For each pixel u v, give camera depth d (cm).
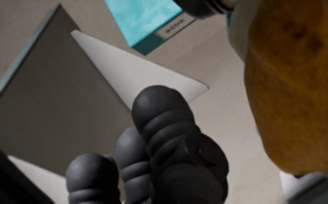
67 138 137.1
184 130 15.5
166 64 213.5
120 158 18.6
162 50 212.3
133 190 18.4
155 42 115.6
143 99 15.8
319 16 27.9
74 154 135.7
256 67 30.3
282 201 112.0
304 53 28.2
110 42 212.1
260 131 31.9
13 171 11.6
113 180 19.4
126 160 18.5
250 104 31.8
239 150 136.5
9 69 139.3
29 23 211.2
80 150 139.0
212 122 156.2
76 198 19.1
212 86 174.9
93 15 210.0
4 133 117.8
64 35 167.7
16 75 133.9
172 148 15.3
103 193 19.0
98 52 173.0
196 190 14.5
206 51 201.3
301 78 28.3
